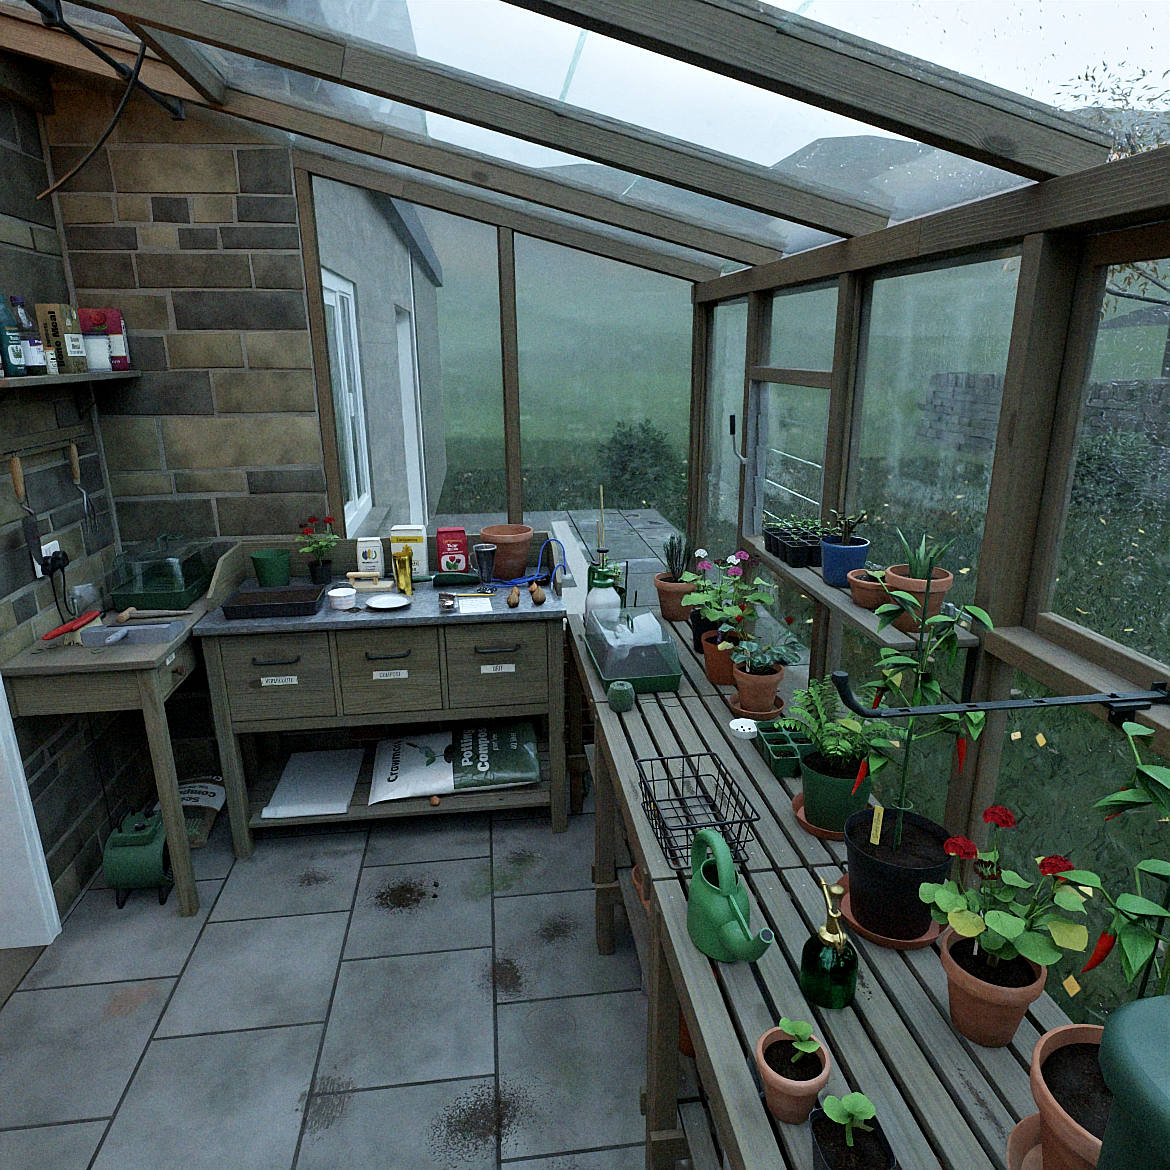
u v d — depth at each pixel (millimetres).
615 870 2393
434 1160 1778
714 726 2033
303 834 2984
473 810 2916
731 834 1583
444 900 2619
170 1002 2218
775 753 1812
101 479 2933
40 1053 2059
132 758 3095
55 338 2436
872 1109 891
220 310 2846
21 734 2366
